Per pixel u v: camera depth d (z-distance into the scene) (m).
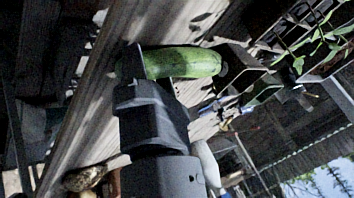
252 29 0.333
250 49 0.451
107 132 0.488
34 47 0.872
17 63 0.900
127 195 0.222
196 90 0.503
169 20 0.291
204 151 0.878
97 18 0.884
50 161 0.496
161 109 0.251
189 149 0.289
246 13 0.342
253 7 0.333
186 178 0.222
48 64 0.970
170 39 0.322
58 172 0.559
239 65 0.360
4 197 1.490
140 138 0.235
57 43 0.890
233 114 0.797
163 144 0.241
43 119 1.093
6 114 1.553
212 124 0.797
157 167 0.219
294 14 0.317
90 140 0.485
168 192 0.210
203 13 0.307
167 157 0.224
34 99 1.113
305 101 0.586
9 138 1.293
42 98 1.131
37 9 0.757
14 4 0.992
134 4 0.248
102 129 0.466
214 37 0.364
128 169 0.230
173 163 0.223
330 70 0.607
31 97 1.092
